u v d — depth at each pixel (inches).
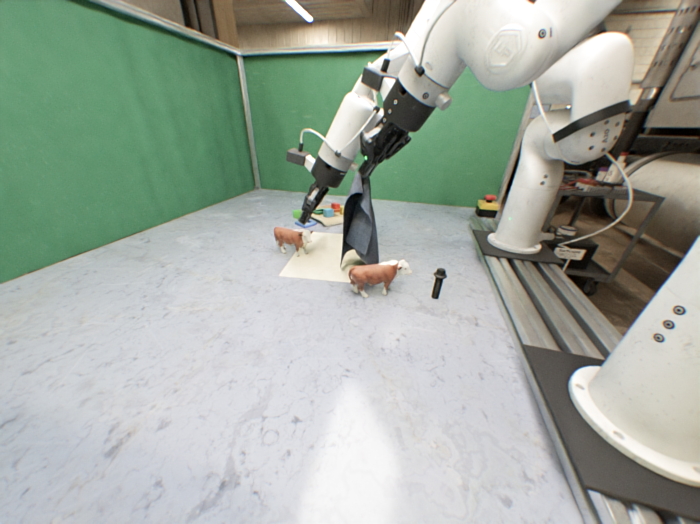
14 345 16.36
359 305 20.72
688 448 9.10
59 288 21.90
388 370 15.30
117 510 9.58
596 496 9.18
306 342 17.11
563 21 12.35
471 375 15.11
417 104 14.74
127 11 27.50
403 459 11.24
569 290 20.82
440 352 16.60
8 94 21.22
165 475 10.55
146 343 16.74
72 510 9.56
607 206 96.93
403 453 11.45
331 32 280.98
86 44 25.44
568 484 10.58
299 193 53.10
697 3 72.47
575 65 17.09
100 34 26.37
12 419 12.37
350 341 17.27
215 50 40.26
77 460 10.95
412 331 18.24
